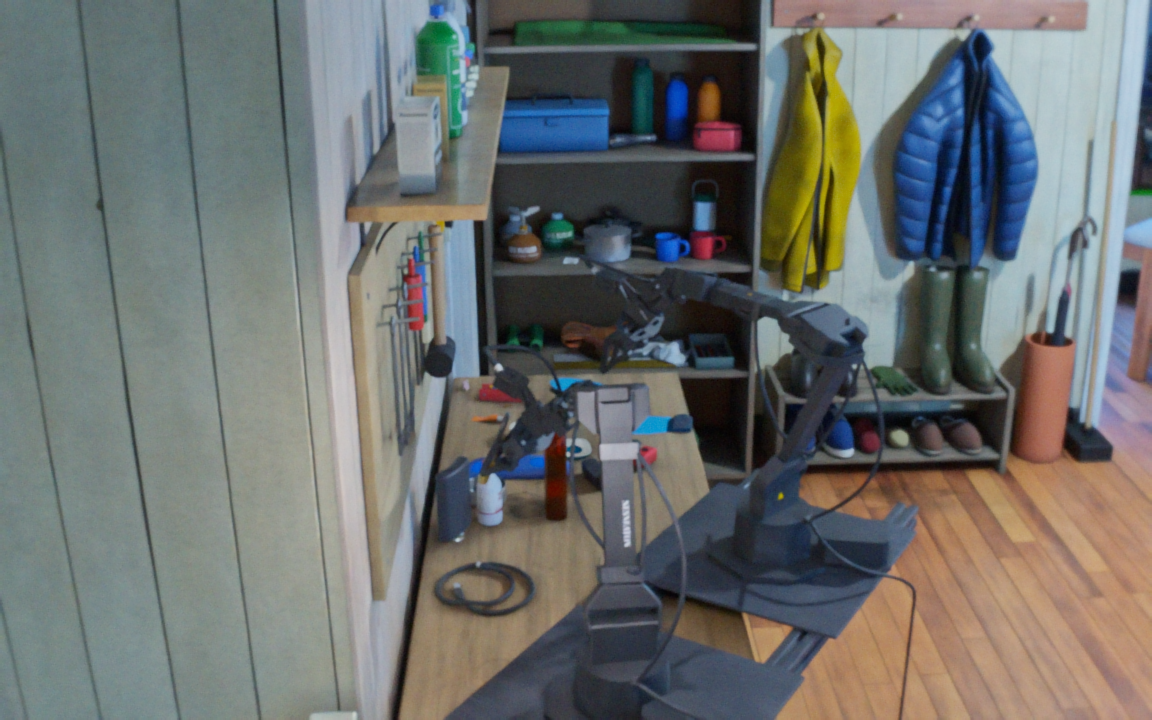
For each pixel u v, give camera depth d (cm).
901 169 416.3
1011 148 409.8
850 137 421.6
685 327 447.8
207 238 138.1
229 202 136.7
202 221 137.4
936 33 415.4
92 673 157.8
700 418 460.0
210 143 134.4
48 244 138.0
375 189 162.0
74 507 149.4
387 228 166.6
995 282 446.2
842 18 411.5
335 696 159.1
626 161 389.8
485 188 161.3
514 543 225.5
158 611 154.6
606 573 166.5
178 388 144.2
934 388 428.1
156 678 158.0
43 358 142.7
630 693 164.8
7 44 130.2
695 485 245.6
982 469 442.0
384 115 194.0
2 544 151.1
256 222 137.5
